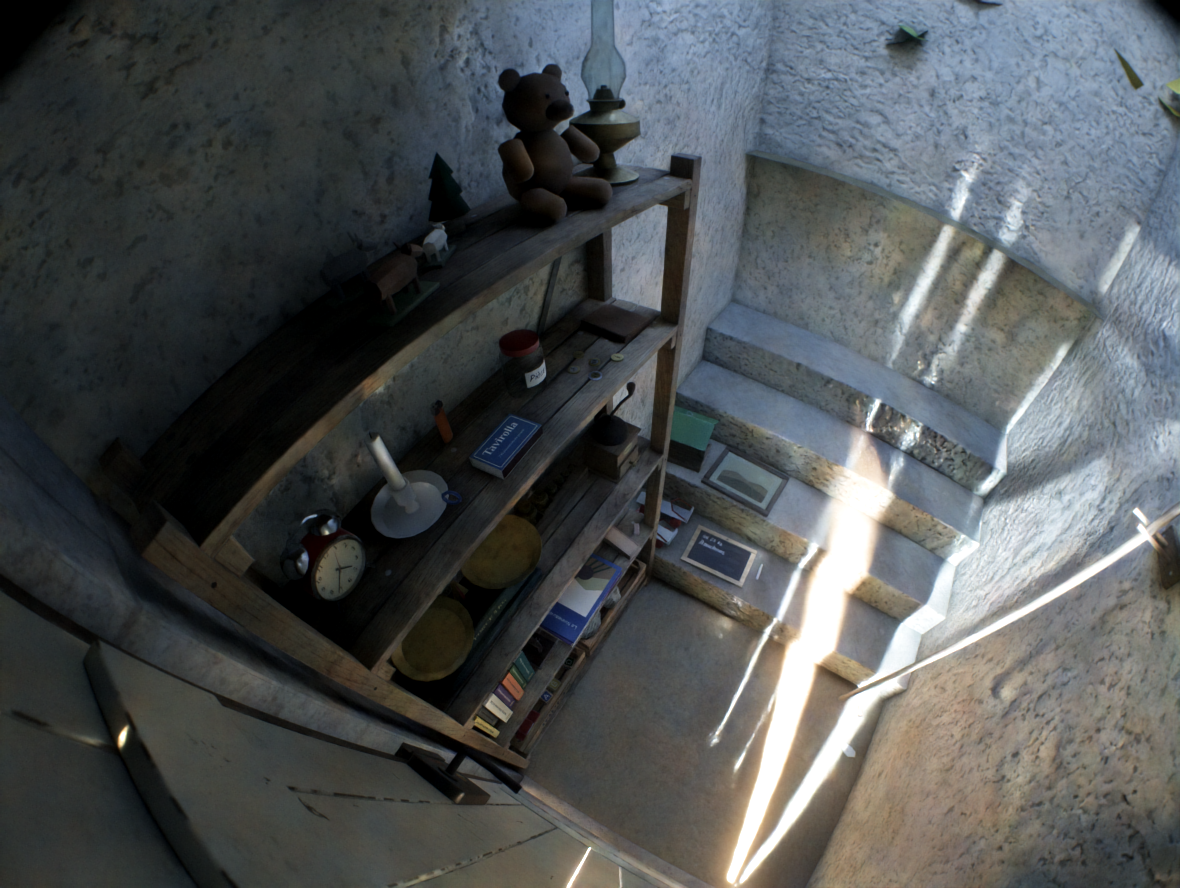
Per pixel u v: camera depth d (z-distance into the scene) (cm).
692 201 65.6
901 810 115.8
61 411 22.7
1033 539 109.7
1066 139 53.2
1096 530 77.9
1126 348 71.4
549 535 114.9
